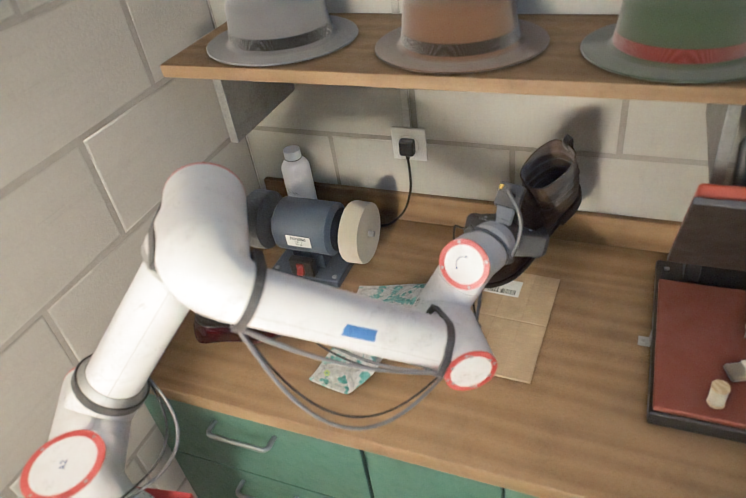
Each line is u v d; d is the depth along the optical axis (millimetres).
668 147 1253
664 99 897
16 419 1090
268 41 1127
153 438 1442
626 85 904
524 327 1249
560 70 965
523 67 990
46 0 1038
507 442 1052
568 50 1024
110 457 906
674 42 891
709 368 1074
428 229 1551
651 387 1071
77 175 1145
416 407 1130
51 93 1071
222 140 1539
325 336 797
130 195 1274
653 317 1203
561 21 1132
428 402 1135
